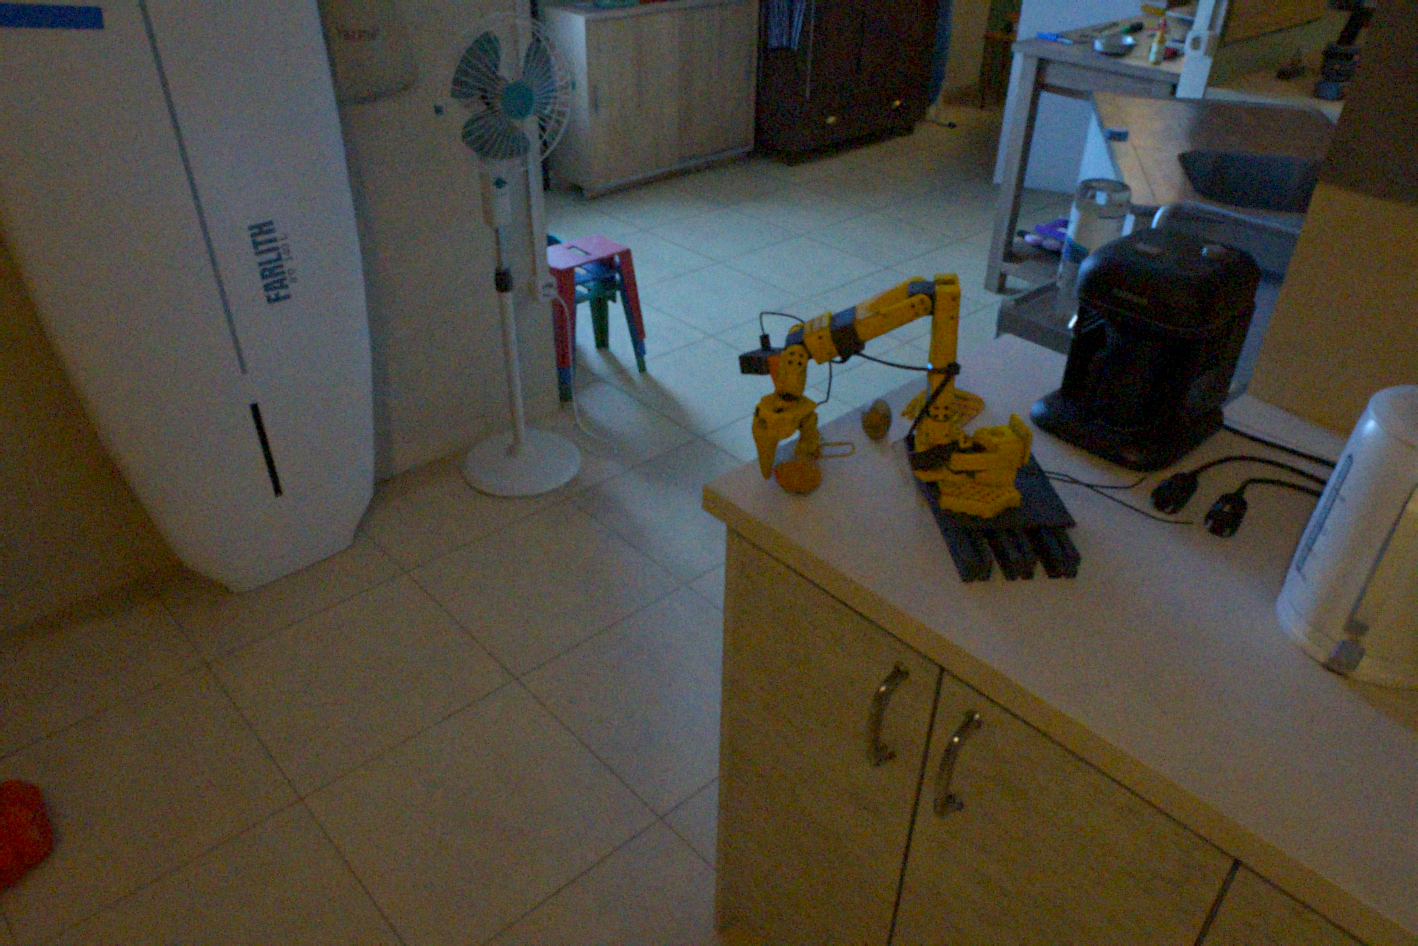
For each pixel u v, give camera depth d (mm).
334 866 1823
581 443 3015
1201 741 910
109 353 2027
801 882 1451
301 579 2481
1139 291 1200
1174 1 8186
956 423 1354
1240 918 897
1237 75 3217
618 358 3468
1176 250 1249
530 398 3075
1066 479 1258
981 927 1178
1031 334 1715
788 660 1274
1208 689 964
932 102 5848
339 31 2188
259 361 2230
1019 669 983
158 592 2433
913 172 5222
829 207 4761
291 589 2450
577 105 4576
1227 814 845
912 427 1093
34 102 1794
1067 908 1059
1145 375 1268
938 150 5553
